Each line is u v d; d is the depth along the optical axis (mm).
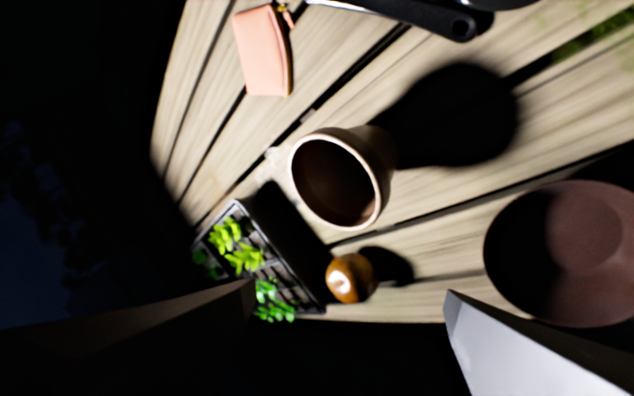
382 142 304
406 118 315
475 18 211
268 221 558
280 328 3605
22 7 1648
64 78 2732
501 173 278
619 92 174
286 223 586
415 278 463
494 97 250
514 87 231
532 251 291
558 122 219
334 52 325
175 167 821
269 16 339
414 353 2006
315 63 350
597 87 184
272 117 450
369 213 312
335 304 640
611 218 219
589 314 239
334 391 2926
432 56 262
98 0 2197
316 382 4108
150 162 960
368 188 353
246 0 357
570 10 169
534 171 254
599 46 168
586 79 187
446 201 337
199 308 72
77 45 2484
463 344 84
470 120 272
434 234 373
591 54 175
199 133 623
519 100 232
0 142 2453
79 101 3029
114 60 2713
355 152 257
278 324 3560
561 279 274
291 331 3399
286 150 470
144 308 65
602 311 229
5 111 2375
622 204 199
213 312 79
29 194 43962
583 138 210
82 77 2952
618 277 223
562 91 204
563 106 210
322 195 351
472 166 295
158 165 916
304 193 342
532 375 53
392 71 296
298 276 544
